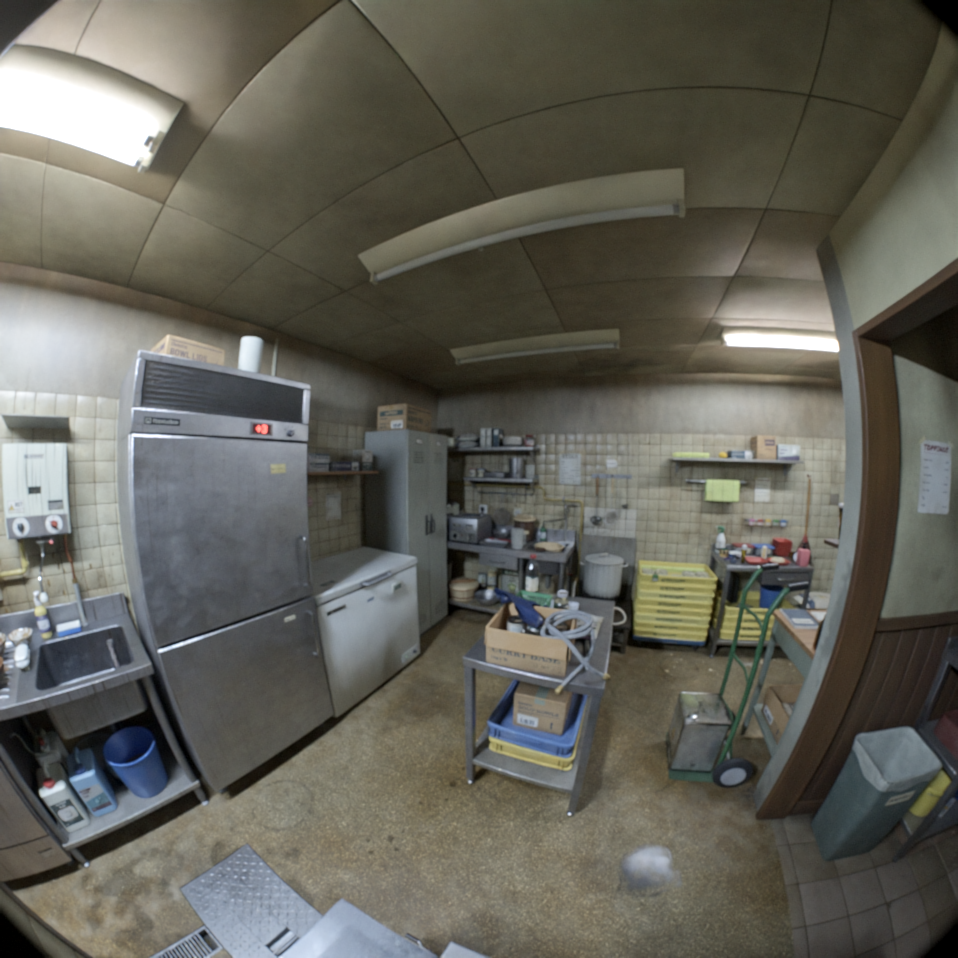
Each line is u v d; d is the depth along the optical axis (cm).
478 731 151.7
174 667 74.8
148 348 103.4
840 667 61.9
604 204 76.3
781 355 171.7
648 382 263.7
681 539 256.1
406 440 236.1
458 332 196.9
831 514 193.3
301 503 133.8
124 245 62.0
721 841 64.4
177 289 102.4
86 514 81.5
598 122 50.1
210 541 94.1
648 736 136.5
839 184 39.1
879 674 55.0
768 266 89.4
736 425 231.8
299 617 130.0
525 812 98.5
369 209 83.9
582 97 43.5
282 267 108.7
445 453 285.5
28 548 54.6
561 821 92.3
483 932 45.9
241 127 41.0
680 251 96.9
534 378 305.4
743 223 72.2
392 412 249.4
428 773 120.1
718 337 163.8
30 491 55.2
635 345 201.9
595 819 91.1
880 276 42.3
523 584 292.4
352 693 160.2
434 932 45.1
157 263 80.1
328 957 16.9
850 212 44.3
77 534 76.9
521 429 317.3
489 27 27.7
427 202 83.3
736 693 154.4
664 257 102.9
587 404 288.7
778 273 91.3
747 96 29.7
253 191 64.3
